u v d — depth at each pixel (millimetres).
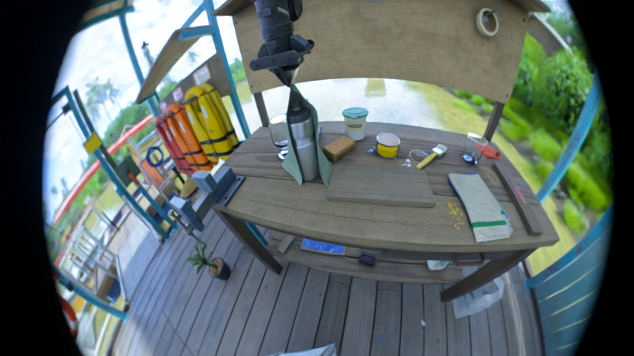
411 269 777
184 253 1208
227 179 459
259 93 711
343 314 839
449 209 317
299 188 439
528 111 2438
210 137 763
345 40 466
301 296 959
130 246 1223
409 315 752
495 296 408
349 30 437
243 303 907
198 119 731
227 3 316
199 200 375
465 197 306
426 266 765
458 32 306
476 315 587
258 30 479
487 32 230
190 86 686
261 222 401
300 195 420
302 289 985
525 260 602
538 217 202
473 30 273
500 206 271
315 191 423
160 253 1187
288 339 746
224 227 1434
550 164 1342
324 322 815
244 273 1080
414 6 313
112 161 609
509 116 2894
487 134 494
